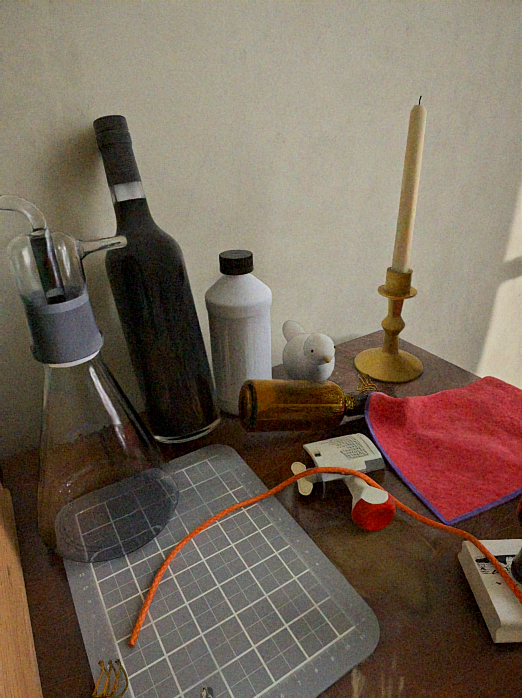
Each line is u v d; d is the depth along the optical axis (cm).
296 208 55.2
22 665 24.0
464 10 56.8
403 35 53.5
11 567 30.1
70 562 33.9
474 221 75.6
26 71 35.8
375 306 70.5
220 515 37.1
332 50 49.3
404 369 56.5
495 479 40.1
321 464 38.7
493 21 60.2
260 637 28.6
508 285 90.0
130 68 39.7
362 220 61.8
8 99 35.9
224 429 48.5
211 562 33.6
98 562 33.9
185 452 45.4
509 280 89.5
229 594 31.3
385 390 54.3
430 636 28.6
